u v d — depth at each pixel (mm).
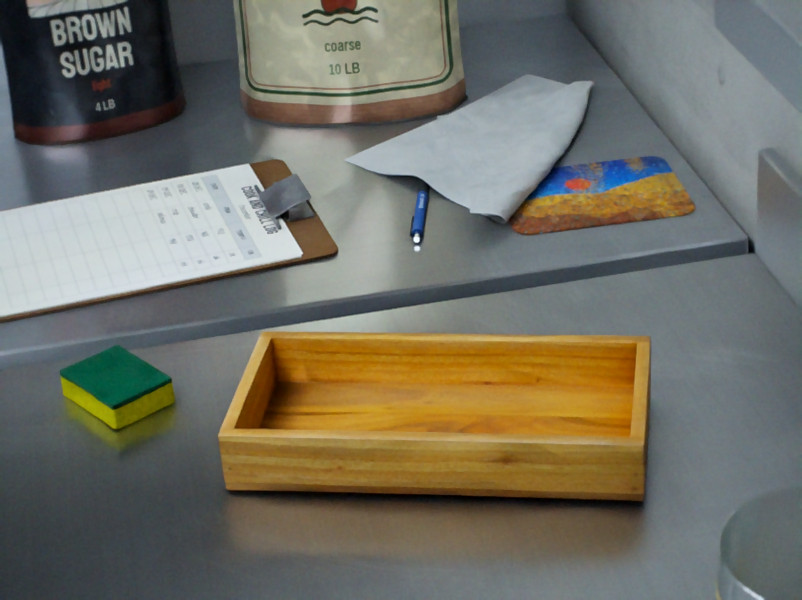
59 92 1929
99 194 1827
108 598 1263
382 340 1445
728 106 1698
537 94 1982
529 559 1269
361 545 1296
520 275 1637
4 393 1513
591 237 1683
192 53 2131
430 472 1328
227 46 2136
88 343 1586
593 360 1425
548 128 1866
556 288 1604
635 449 1292
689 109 1816
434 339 1437
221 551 1302
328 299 1615
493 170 1806
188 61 2135
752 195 1670
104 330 1594
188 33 2119
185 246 1713
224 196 1802
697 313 1549
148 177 1867
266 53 1932
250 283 1651
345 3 1891
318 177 1838
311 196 1748
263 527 1323
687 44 1790
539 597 1232
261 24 1919
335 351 1456
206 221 1756
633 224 1700
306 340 1455
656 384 1455
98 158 1917
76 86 1929
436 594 1242
